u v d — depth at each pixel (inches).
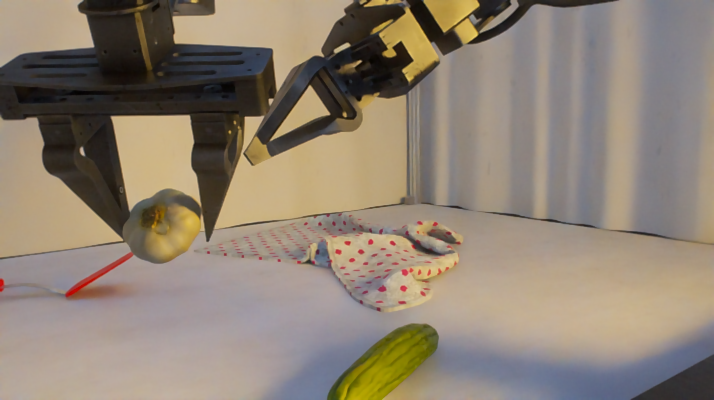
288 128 51.83
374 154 58.20
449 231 40.01
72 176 14.41
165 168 46.18
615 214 45.11
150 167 45.49
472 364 21.75
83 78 13.16
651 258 36.53
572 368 21.26
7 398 19.80
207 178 14.34
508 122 52.46
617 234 43.66
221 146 13.74
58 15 40.78
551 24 48.33
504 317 26.62
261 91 13.27
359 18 16.37
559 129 48.63
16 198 40.23
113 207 15.33
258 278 33.75
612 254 37.71
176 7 16.00
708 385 15.55
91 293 31.48
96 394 19.96
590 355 22.35
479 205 54.81
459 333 24.81
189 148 47.01
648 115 43.17
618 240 41.67
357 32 16.98
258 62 13.58
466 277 33.14
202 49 14.47
